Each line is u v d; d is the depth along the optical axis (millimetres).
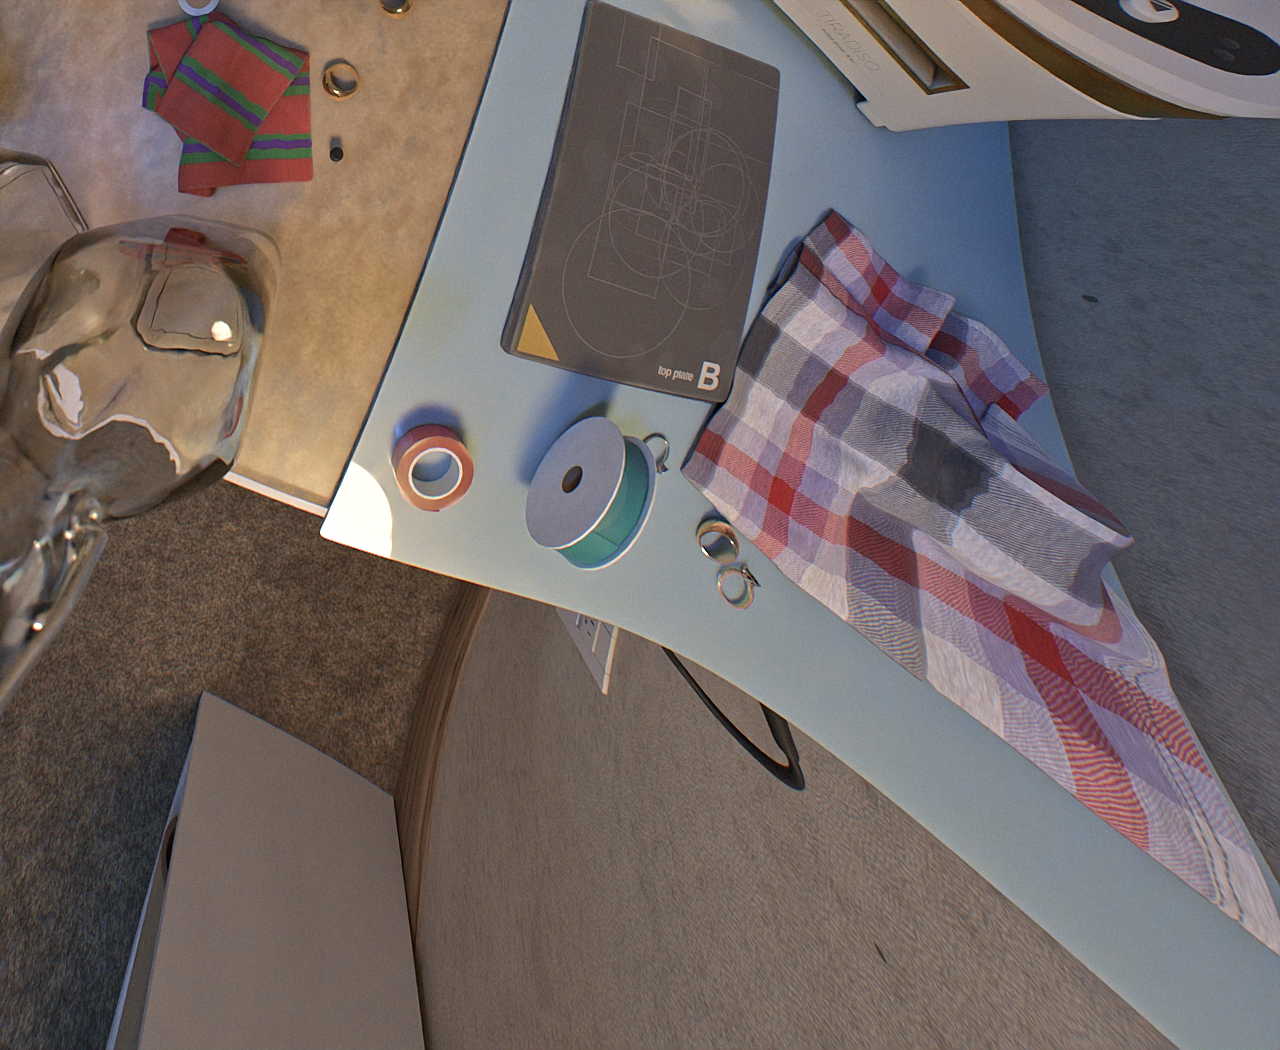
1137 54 211
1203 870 241
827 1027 335
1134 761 246
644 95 347
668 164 333
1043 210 320
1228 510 258
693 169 332
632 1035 416
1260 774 251
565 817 482
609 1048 429
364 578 810
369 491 283
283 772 678
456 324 313
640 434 290
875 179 336
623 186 329
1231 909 241
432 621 783
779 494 271
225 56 344
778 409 287
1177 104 211
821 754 341
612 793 449
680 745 410
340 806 671
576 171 332
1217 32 214
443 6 379
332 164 347
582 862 461
